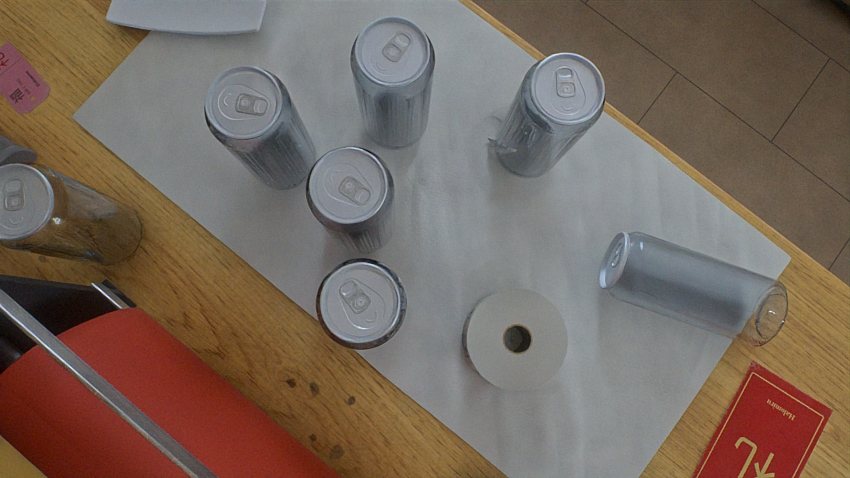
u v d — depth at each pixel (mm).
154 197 588
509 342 576
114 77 604
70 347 423
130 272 576
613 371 575
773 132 1548
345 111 605
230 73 449
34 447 390
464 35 621
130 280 575
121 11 596
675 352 579
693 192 604
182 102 602
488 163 602
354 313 425
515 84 615
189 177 591
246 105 445
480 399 567
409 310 578
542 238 592
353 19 621
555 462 560
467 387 568
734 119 1550
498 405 567
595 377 573
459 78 614
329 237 586
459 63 617
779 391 577
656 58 1569
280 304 576
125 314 486
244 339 570
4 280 397
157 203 587
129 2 603
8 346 433
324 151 599
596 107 453
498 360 529
